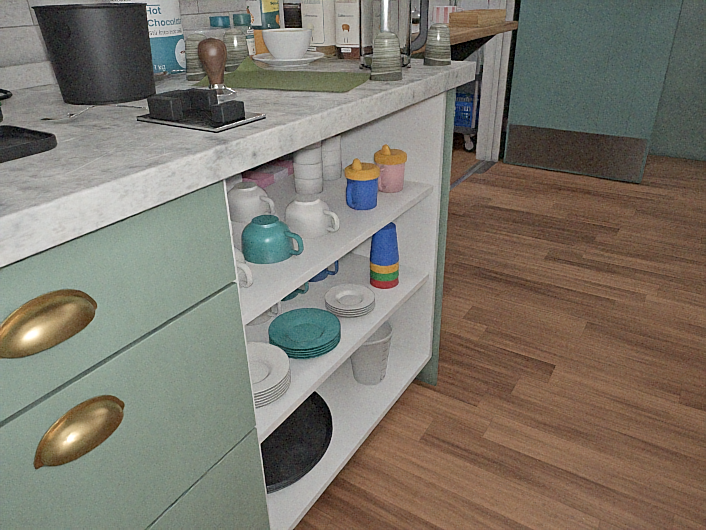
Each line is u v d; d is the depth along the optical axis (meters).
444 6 2.343
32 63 0.972
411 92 0.941
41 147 0.575
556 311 1.933
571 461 1.330
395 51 0.937
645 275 2.153
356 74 1.030
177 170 0.547
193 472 0.741
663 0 2.708
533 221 2.660
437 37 1.096
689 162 3.450
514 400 1.528
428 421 1.462
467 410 1.496
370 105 0.835
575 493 1.247
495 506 1.221
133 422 0.629
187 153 0.566
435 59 1.111
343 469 1.323
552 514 1.200
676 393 1.539
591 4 2.889
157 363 0.640
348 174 1.135
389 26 1.017
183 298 0.651
